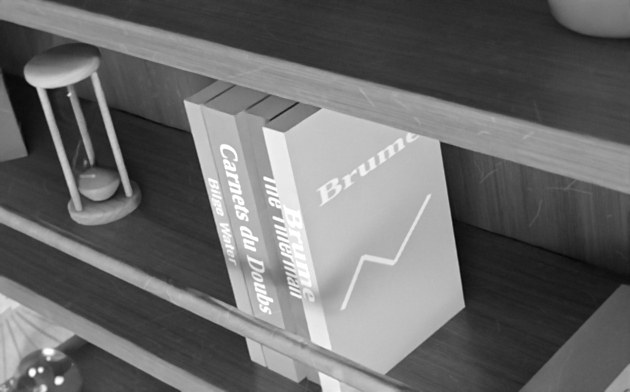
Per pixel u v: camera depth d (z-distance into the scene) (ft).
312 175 2.214
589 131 1.549
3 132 3.552
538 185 2.675
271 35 1.975
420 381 2.453
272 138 2.171
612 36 1.737
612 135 1.531
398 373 2.486
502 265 2.728
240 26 2.028
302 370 2.518
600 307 2.405
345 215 2.300
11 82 4.064
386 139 2.330
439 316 2.575
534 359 2.447
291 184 2.196
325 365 2.123
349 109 1.827
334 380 2.406
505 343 2.504
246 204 2.338
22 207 3.343
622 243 2.586
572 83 1.662
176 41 2.053
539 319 2.548
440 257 2.531
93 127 3.674
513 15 1.874
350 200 2.300
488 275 2.706
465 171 2.814
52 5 2.279
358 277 2.366
